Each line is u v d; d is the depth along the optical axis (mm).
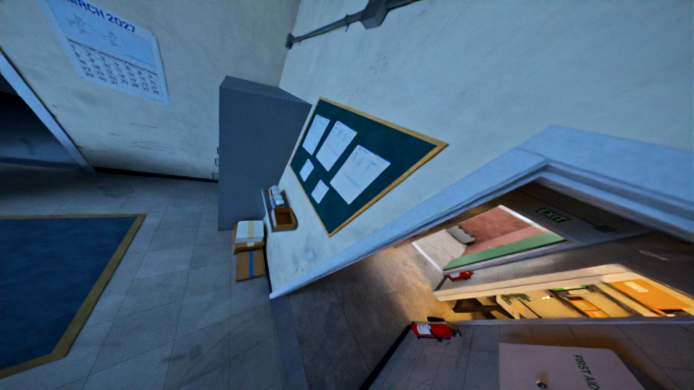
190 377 858
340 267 655
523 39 245
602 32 193
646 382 524
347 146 576
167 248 1310
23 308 802
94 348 802
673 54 161
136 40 1011
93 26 919
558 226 2011
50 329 789
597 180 191
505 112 257
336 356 1226
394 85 435
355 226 535
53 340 769
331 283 1746
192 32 1065
